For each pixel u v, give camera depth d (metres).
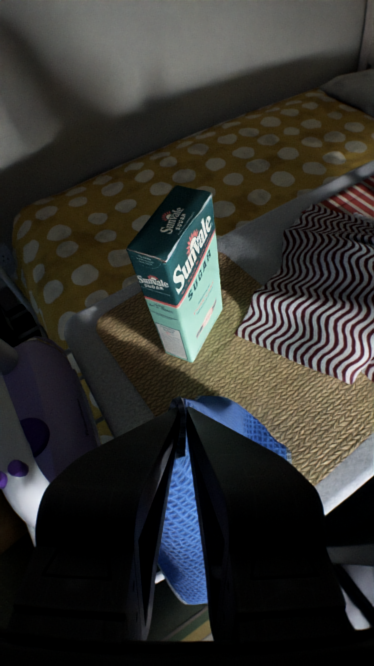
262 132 1.337
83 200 1.198
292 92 1.690
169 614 0.967
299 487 0.070
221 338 0.434
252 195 1.127
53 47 1.050
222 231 1.047
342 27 1.538
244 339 0.429
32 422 0.334
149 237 0.287
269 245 0.515
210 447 0.095
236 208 1.100
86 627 0.051
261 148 1.275
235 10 1.254
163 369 0.419
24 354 0.387
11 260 1.490
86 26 1.053
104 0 1.017
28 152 1.256
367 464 0.339
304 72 1.636
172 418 0.123
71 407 0.374
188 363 0.419
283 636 0.050
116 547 0.064
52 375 0.382
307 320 0.410
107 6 1.037
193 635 0.927
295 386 0.389
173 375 0.413
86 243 1.058
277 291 0.437
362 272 0.413
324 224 0.510
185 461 0.147
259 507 0.066
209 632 0.928
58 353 0.424
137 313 0.469
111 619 0.053
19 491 0.248
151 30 1.167
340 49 1.633
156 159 1.311
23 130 1.190
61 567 0.059
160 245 0.281
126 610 0.054
